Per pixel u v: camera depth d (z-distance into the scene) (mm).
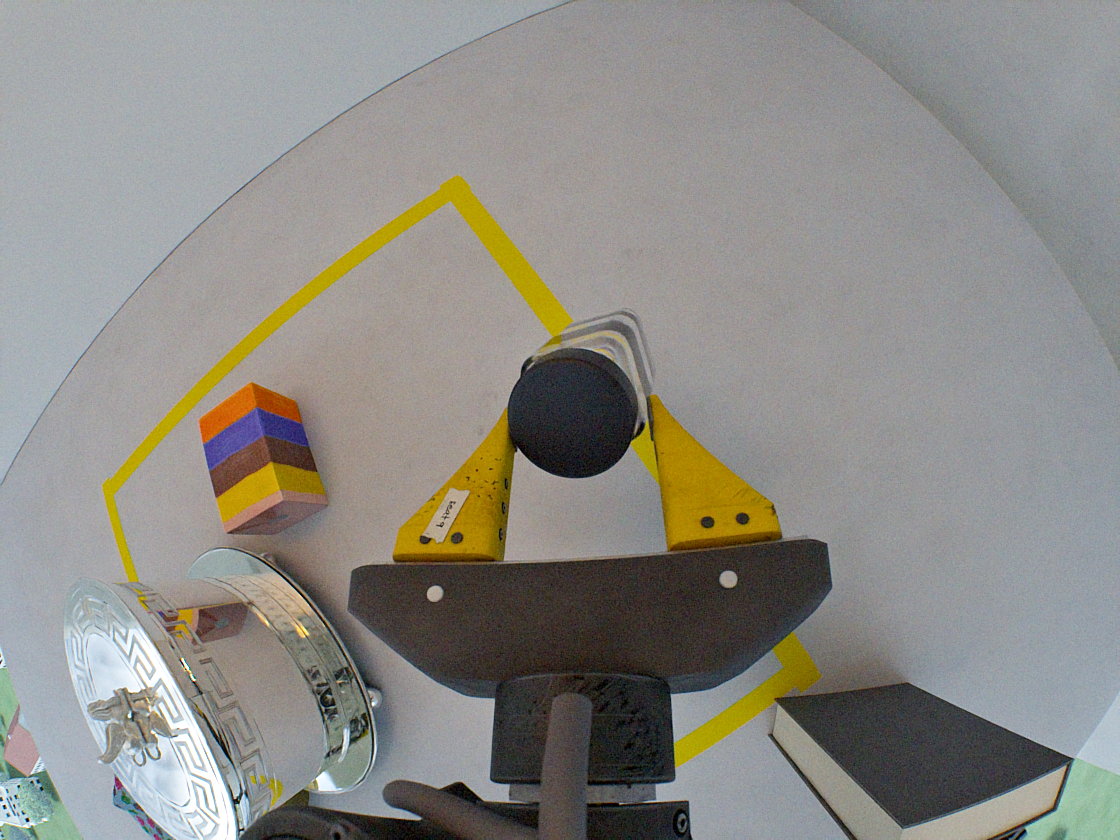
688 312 398
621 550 363
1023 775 126
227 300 446
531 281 414
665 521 168
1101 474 323
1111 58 201
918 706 258
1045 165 417
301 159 480
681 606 132
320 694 304
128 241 410
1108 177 317
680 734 328
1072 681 279
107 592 197
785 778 309
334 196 459
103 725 179
